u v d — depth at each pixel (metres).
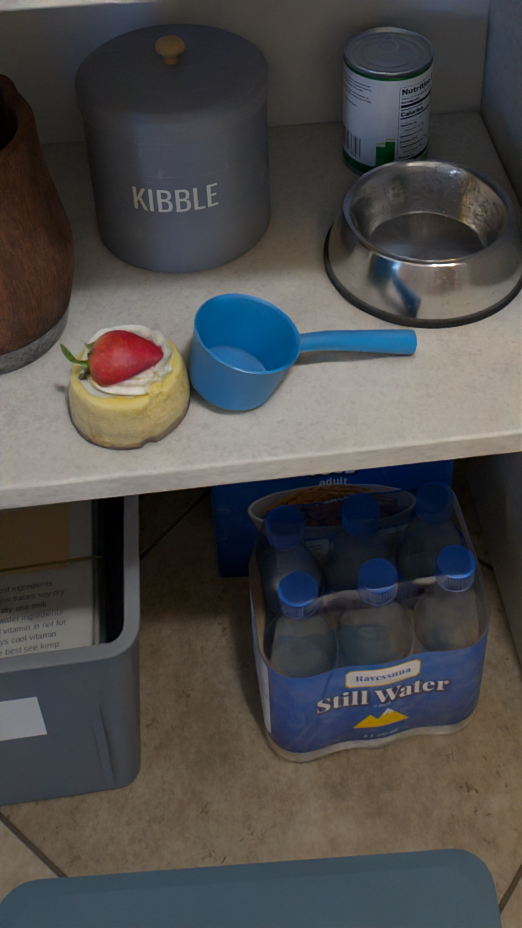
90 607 1.030
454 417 0.779
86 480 0.737
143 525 1.223
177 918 0.918
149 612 1.140
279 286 0.885
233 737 1.039
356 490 1.101
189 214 0.863
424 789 1.003
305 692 0.950
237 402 0.765
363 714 0.989
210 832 0.974
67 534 1.092
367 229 0.919
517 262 0.874
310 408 0.785
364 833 0.973
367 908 0.924
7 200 0.740
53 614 1.024
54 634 1.008
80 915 0.919
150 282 0.888
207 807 0.990
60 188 0.985
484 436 0.768
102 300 0.871
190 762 1.021
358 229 0.867
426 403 0.789
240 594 1.157
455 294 0.840
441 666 0.970
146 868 0.951
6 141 0.814
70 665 0.852
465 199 0.931
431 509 0.985
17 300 0.767
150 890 0.934
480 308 0.851
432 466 1.093
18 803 0.992
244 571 1.165
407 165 0.933
